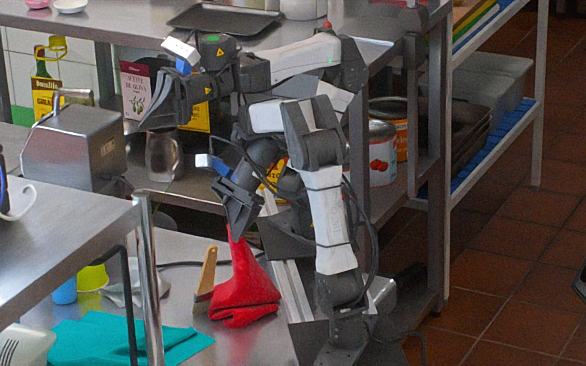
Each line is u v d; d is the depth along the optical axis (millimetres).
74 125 2955
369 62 3612
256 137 2833
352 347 2669
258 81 2842
